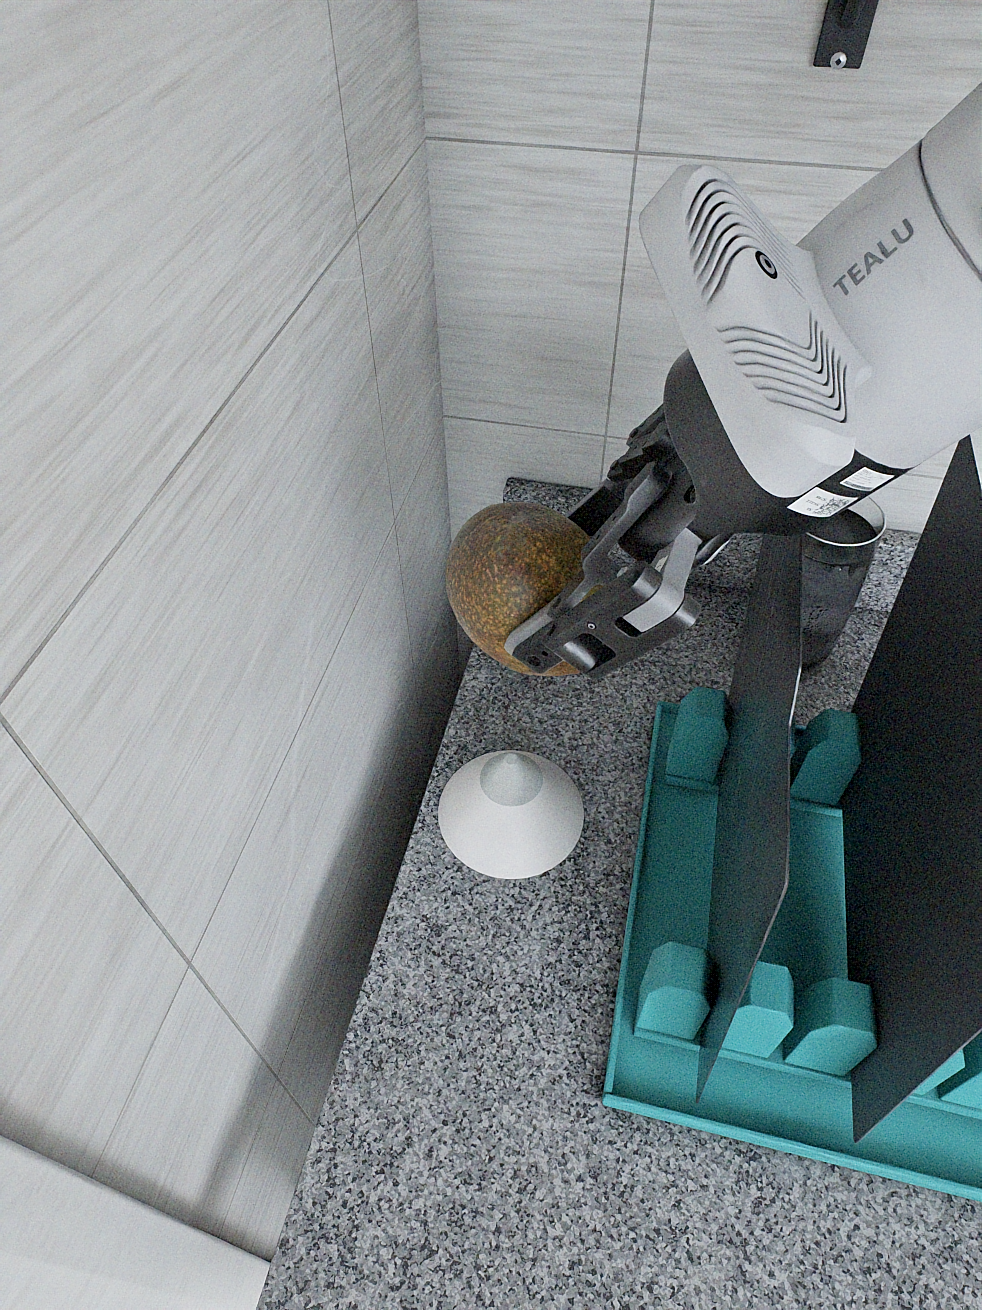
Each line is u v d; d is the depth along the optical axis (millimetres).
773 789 308
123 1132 363
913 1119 452
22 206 224
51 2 222
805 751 536
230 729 398
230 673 389
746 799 392
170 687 339
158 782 342
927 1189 437
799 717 629
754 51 455
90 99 242
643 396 624
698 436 264
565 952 519
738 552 684
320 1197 439
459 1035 489
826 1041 425
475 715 636
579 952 519
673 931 521
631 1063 473
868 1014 411
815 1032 420
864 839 493
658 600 270
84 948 311
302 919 548
